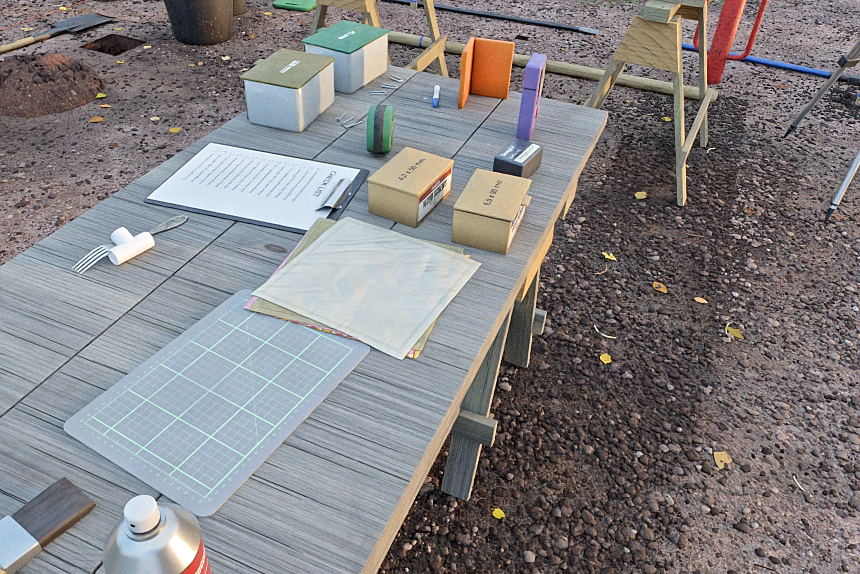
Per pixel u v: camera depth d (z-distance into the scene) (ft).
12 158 8.946
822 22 15.407
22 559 2.102
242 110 10.390
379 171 3.707
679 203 8.833
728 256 8.031
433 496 5.272
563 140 4.587
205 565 1.678
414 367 2.869
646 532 5.120
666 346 6.766
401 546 4.955
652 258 7.894
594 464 5.607
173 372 2.768
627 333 6.887
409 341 2.970
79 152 9.157
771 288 7.575
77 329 2.943
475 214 3.445
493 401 6.066
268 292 3.171
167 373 2.762
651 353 6.658
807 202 9.113
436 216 3.781
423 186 3.607
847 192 9.353
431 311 3.132
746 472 5.621
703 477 5.560
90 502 2.259
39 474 2.375
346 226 3.634
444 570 4.829
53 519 2.194
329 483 2.406
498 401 6.060
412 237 3.593
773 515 5.315
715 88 12.061
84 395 2.660
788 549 5.093
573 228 8.328
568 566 4.899
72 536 2.202
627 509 5.290
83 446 2.475
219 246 3.462
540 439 5.759
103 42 12.540
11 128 9.590
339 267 3.354
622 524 5.164
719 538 5.134
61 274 3.226
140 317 3.022
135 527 1.507
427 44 12.720
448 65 12.266
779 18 15.522
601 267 7.735
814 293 7.559
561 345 6.699
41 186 8.453
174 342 2.901
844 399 6.297
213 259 3.375
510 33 13.784
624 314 7.086
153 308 3.073
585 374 6.383
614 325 6.954
